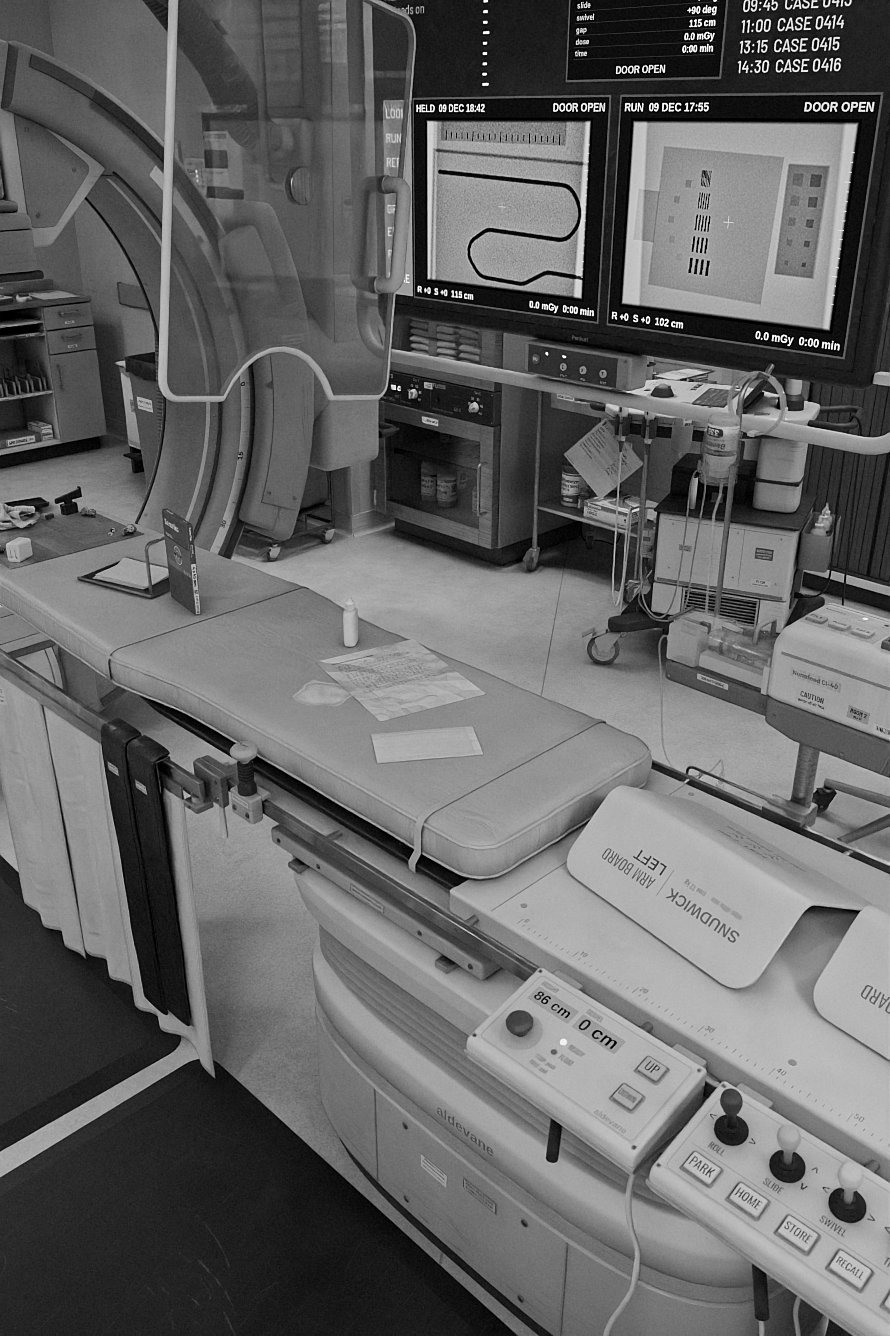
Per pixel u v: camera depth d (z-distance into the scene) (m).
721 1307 1.595
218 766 1.976
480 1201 1.818
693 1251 1.558
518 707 2.022
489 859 1.652
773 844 1.770
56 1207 2.057
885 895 1.653
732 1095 1.221
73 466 6.550
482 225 2.586
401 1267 1.954
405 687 2.089
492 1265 1.855
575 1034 1.395
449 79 2.524
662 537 3.959
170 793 2.046
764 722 3.780
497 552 5.067
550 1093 1.332
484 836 1.658
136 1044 2.427
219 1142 2.194
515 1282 1.822
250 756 1.849
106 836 2.344
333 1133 2.231
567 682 4.043
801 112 2.010
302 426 3.674
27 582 2.558
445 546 5.335
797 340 2.149
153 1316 1.869
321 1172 2.139
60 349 6.471
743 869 1.541
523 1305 1.828
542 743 1.904
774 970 1.505
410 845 1.739
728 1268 1.558
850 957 1.437
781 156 2.060
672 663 1.936
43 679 2.317
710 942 1.513
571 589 4.851
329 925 1.934
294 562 5.132
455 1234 1.910
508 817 1.701
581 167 2.358
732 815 1.844
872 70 1.906
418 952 1.780
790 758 3.565
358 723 1.964
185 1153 2.170
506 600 4.735
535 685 4.021
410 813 1.725
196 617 2.382
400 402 5.075
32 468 6.510
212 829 3.192
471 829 1.671
